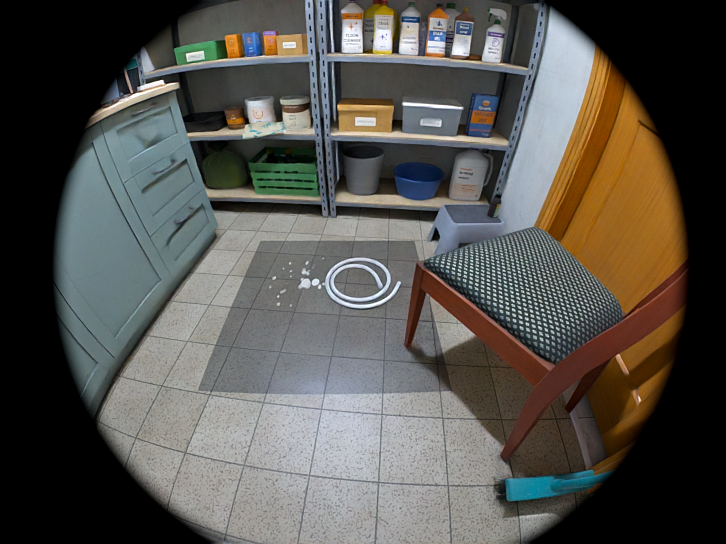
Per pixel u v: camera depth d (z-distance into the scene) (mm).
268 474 734
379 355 1046
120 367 946
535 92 1220
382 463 770
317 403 903
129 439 753
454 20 1241
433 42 1209
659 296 319
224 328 1119
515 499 608
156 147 1028
